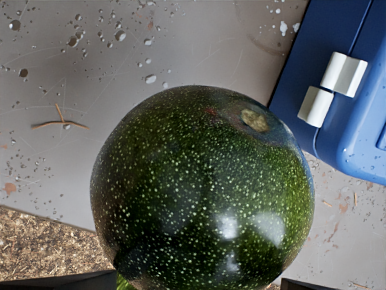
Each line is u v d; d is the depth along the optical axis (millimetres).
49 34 319
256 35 368
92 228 369
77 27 324
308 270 453
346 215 450
